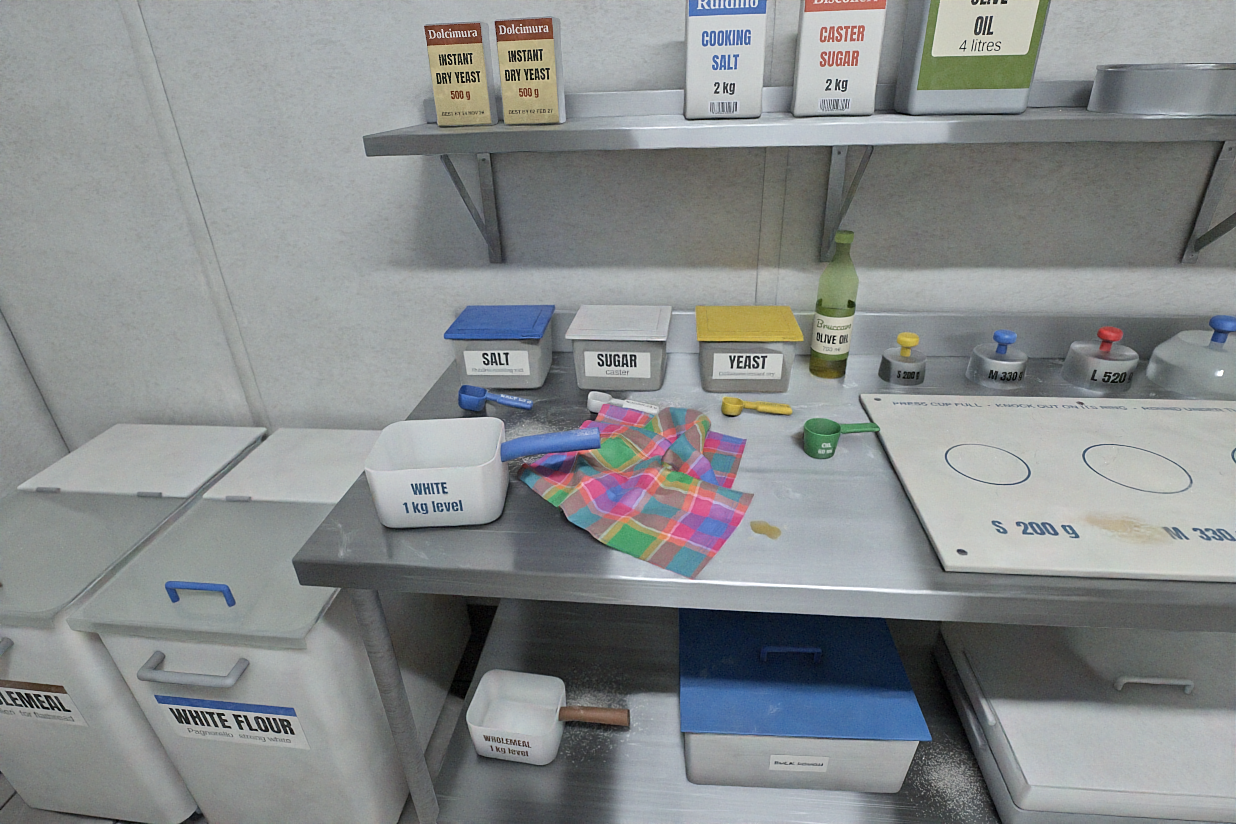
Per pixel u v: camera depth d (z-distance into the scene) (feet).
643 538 2.691
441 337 4.669
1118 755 3.413
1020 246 3.941
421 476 2.672
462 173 4.107
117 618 3.556
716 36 3.067
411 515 2.769
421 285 4.497
